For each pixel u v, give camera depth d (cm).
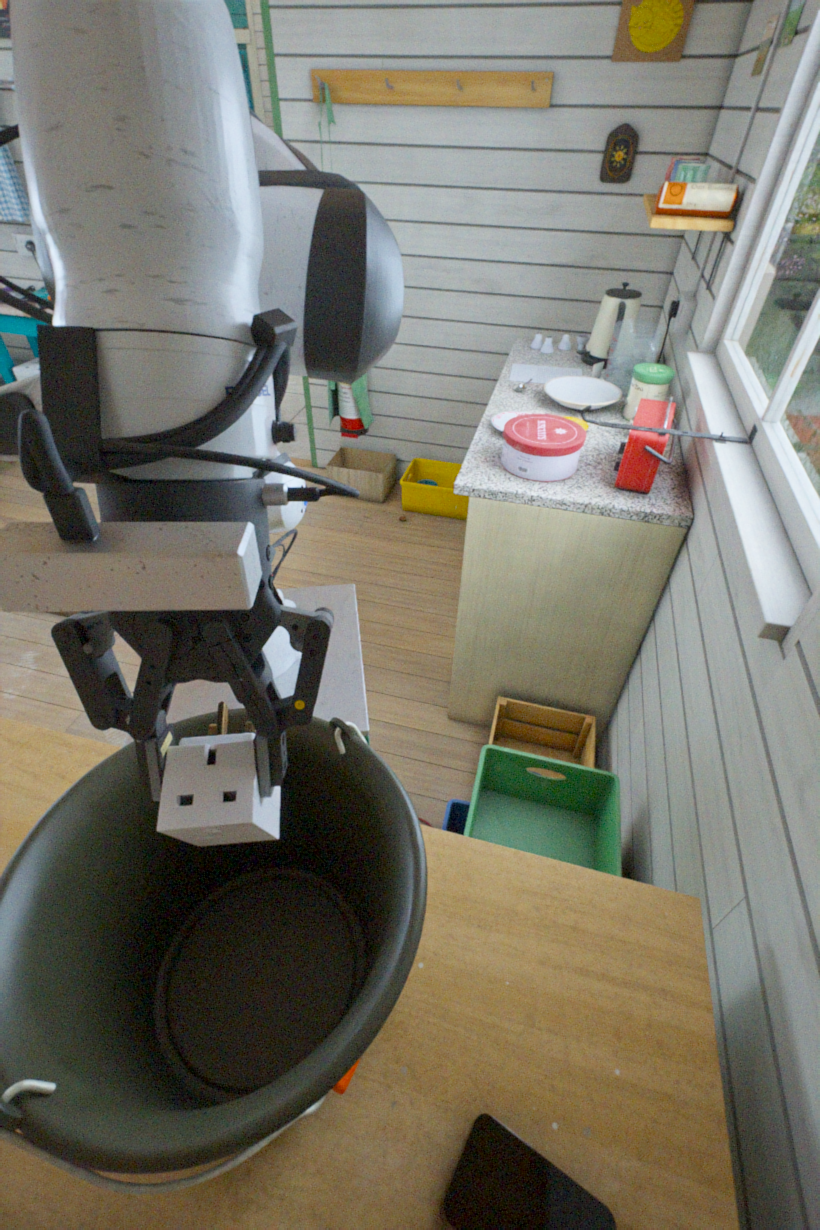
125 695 30.7
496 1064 53.9
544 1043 55.1
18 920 41.7
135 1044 49.9
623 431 159.3
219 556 19.6
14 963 39.9
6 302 35.7
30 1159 48.8
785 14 134.7
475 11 195.0
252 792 29.7
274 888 64.8
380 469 315.2
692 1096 52.5
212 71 20.7
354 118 221.6
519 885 66.1
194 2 20.2
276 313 23.9
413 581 252.4
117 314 21.1
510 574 149.3
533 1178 45.8
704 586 110.9
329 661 102.2
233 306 23.0
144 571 19.8
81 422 21.3
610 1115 51.4
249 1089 51.9
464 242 238.4
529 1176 45.9
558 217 224.9
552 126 208.3
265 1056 53.5
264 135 40.3
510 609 157.1
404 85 210.0
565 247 230.5
